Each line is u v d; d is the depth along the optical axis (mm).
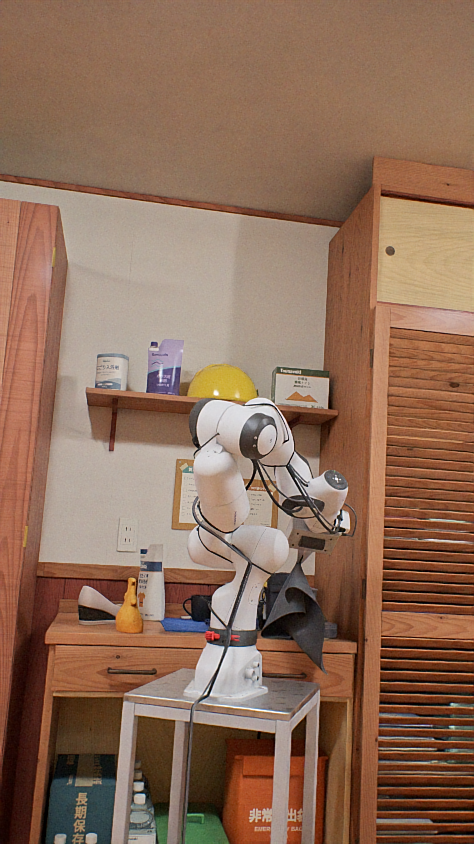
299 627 2196
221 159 2572
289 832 2302
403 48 1958
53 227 2300
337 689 2213
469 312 2466
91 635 2108
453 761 2316
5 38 2015
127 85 2186
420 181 2509
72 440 2701
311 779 1855
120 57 2061
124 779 1624
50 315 2317
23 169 2732
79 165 2675
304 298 2940
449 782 2227
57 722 2482
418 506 2328
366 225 2508
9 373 2215
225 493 1658
